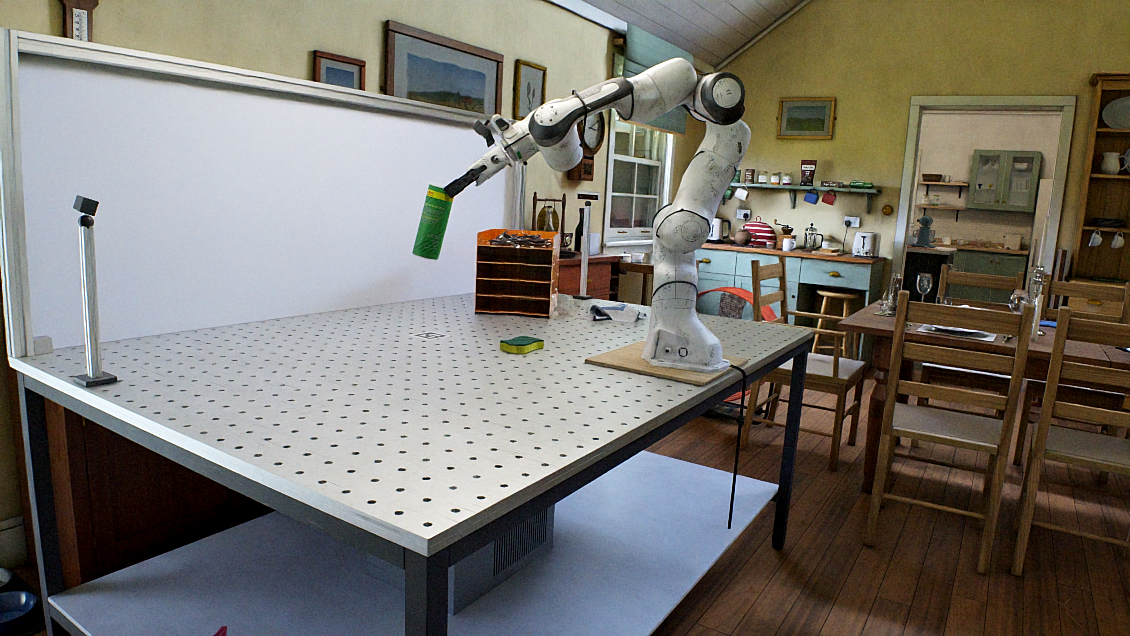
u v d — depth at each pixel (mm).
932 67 5176
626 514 2238
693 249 1642
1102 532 2750
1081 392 3302
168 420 1161
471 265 2825
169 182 1757
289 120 2030
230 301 1951
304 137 2083
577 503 2300
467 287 2823
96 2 2059
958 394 2389
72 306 1598
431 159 2551
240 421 1181
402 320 2176
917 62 5228
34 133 1480
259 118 1947
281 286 2088
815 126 5687
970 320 2312
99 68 1574
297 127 2057
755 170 6014
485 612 1664
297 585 1721
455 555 889
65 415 1789
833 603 2186
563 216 4173
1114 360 2456
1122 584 2337
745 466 3338
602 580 1837
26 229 1494
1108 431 3269
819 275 5289
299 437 1125
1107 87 4349
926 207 9307
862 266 5111
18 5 1904
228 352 1648
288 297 2114
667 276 1716
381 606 1659
